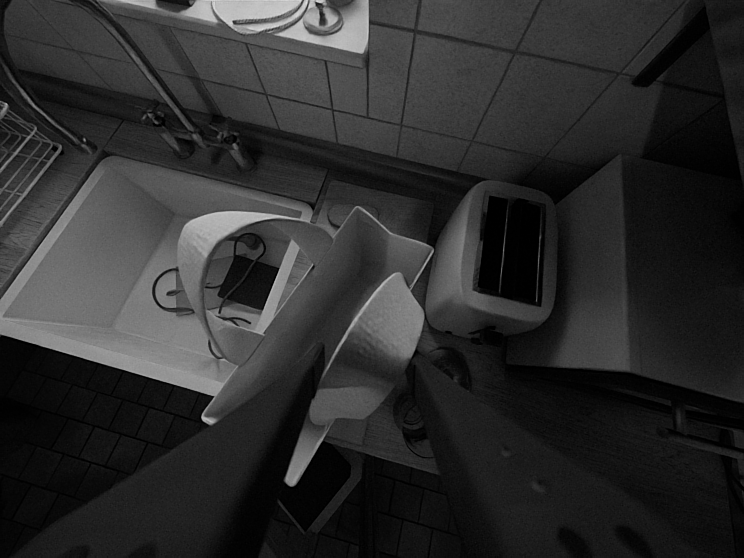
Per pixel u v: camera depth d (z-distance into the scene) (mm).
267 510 62
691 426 488
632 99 365
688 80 331
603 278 321
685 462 470
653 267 298
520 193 406
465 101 427
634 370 263
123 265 728
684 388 264
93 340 552
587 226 371
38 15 480
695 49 303
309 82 467
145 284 781
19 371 1301
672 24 289
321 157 608
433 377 100
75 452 1213
